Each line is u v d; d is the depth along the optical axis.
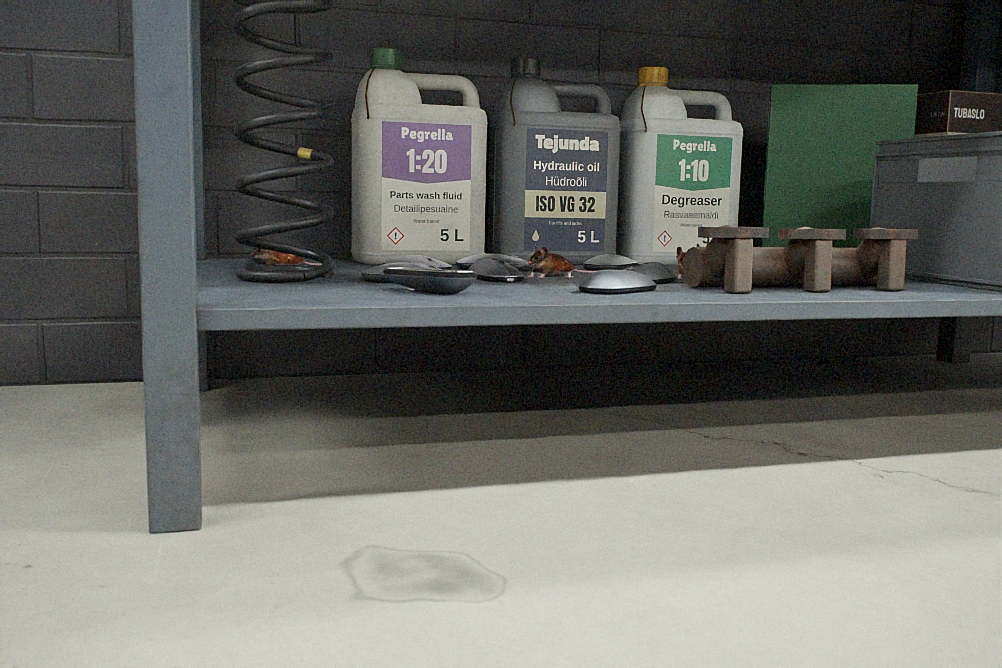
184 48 0.775
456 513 0.898
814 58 1.748
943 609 0.706
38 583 0.715
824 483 1.021
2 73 1.359
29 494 0.922
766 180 1.573
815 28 1.740
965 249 1.221
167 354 0.805
